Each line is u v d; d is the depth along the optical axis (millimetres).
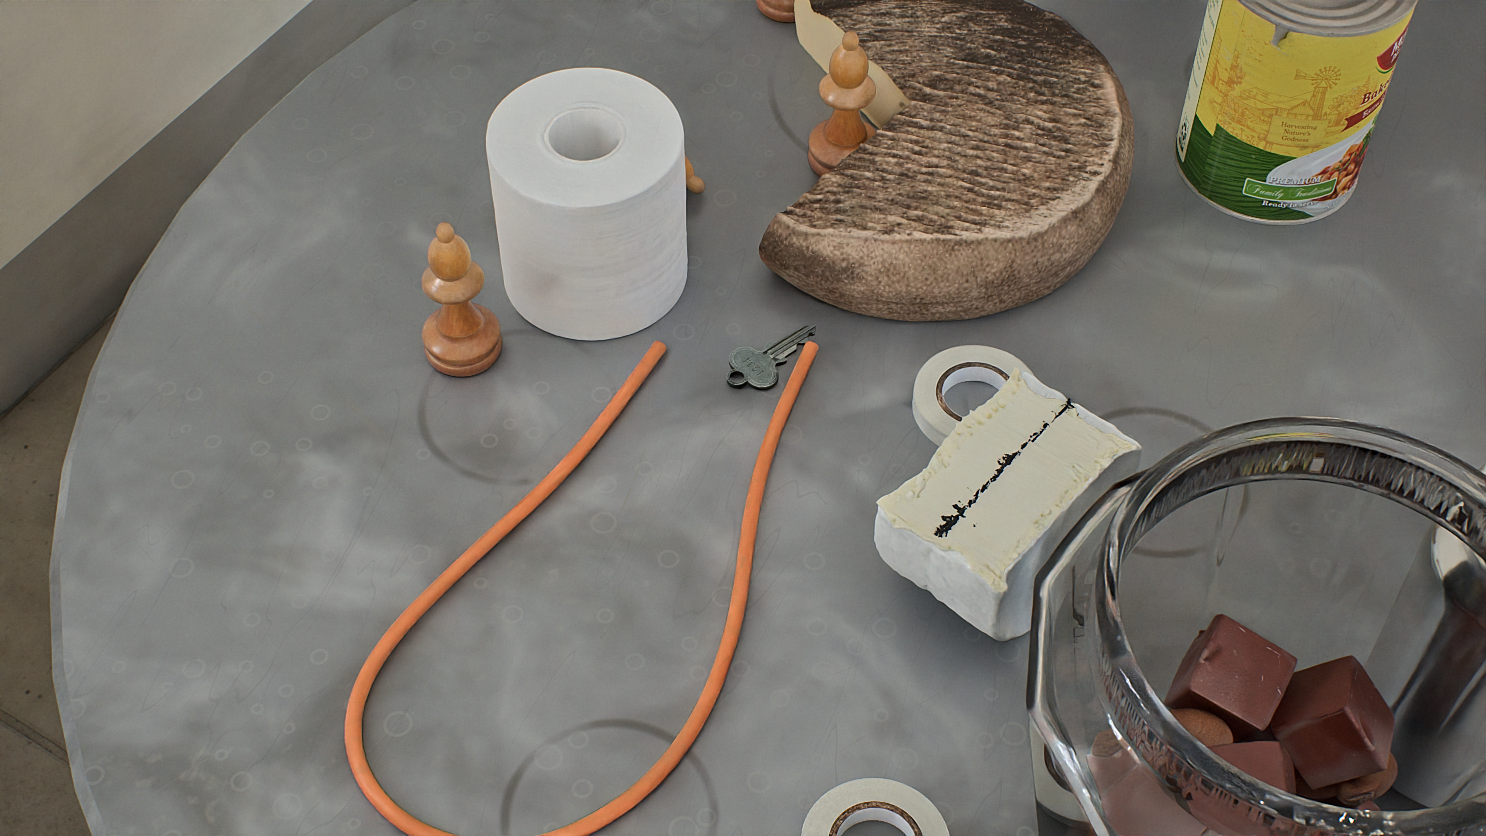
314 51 1888
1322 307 802
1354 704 594
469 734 682
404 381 777
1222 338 792
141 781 671
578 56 891
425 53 892
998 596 655
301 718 686
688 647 704
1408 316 799
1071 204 787
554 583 720
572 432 762
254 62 1817
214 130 1809
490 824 662
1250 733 600
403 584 720
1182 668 614
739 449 757
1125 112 826
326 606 714
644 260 763
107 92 1666
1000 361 773
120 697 691
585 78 772
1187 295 805
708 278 810
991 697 692
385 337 791
